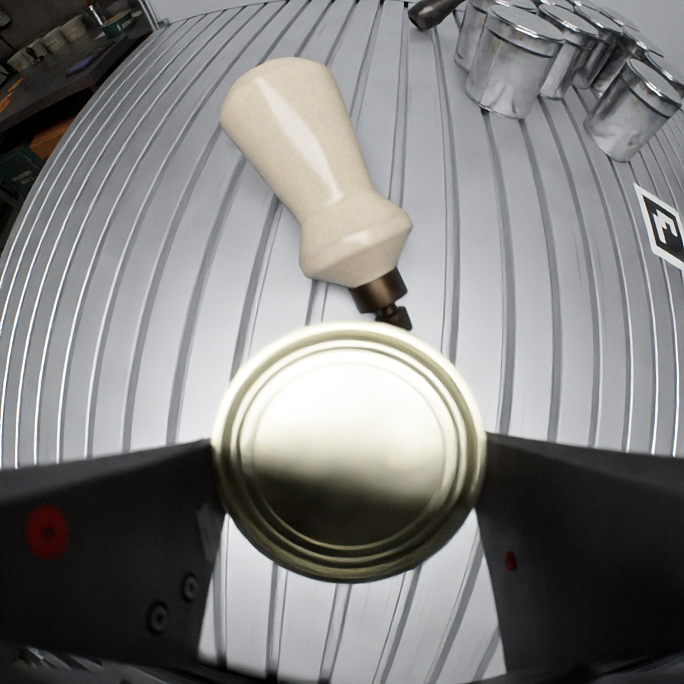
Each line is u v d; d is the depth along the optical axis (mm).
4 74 504
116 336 202
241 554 172
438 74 264
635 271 200
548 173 219
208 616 160
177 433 199
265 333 198
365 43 265
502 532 59
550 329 193
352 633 158
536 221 209
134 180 231
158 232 217
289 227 212
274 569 171
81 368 198
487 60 182
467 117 233
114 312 206
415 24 273
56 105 737
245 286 205
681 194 221
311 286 203
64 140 266
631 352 188
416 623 158
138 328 203
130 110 263
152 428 189
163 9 293
